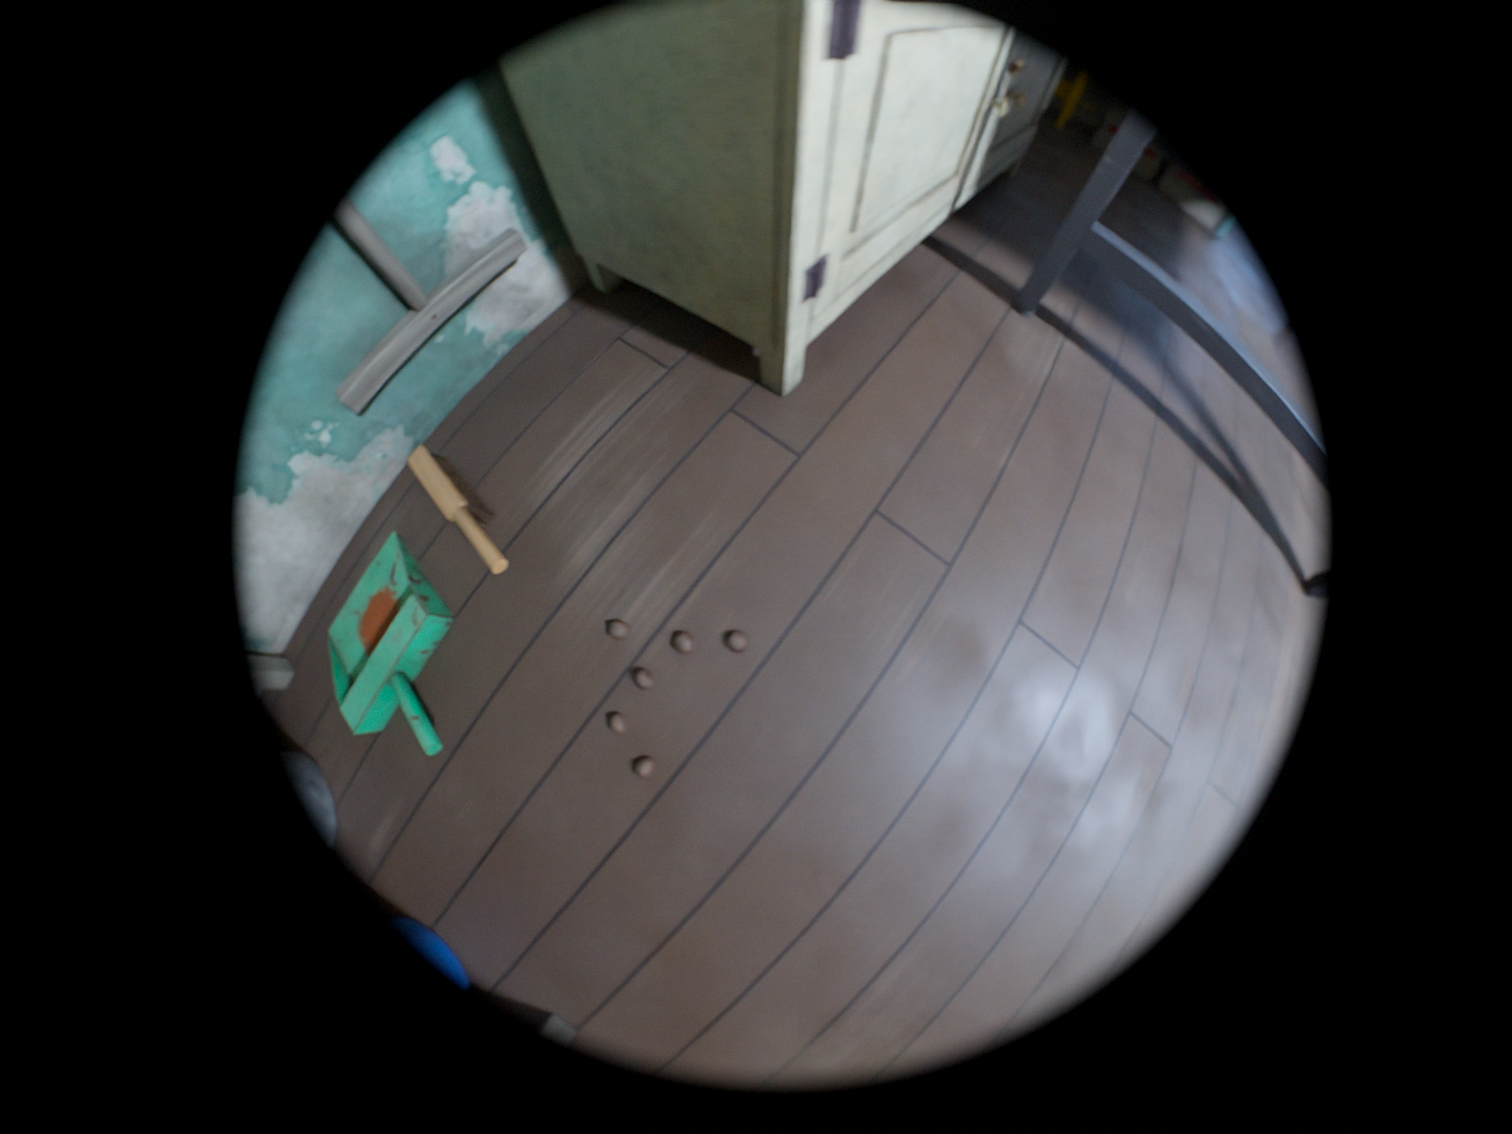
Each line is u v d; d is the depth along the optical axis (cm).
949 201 57.1
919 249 69.3
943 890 38.5
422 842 36.8
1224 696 45.1
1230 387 65.6
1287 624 48.7
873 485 53.6
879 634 48.0
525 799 40.3
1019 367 61.1
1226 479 57.4
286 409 31.0
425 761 40.4
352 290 31.4
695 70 20.6
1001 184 82.1
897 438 55.8
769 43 16.8
